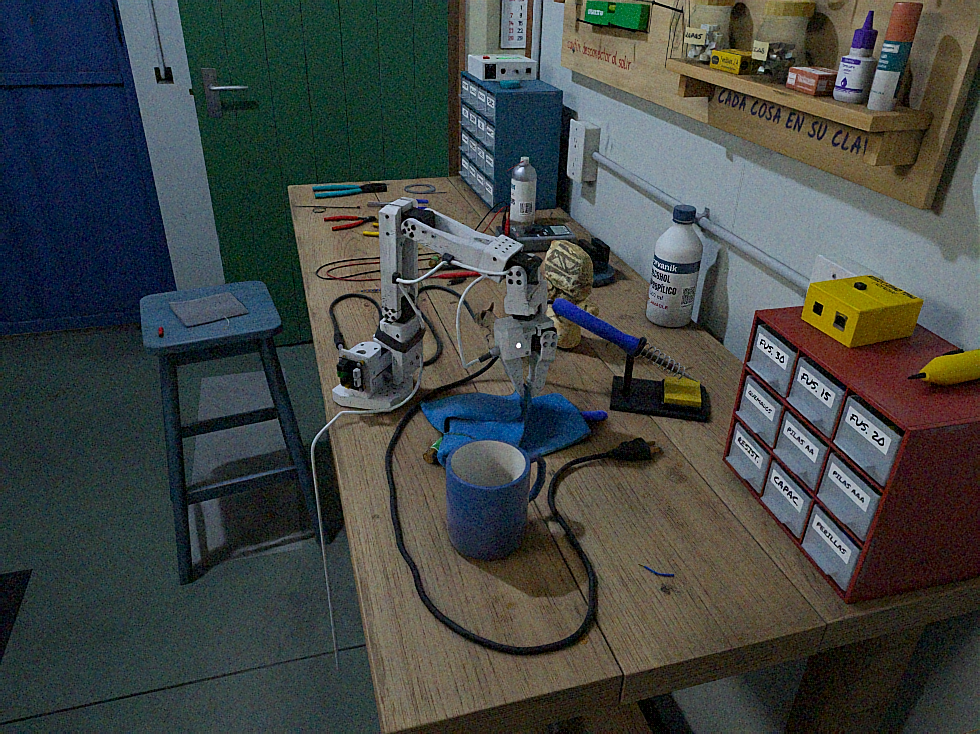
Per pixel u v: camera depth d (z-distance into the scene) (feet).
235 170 8.424
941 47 2.291
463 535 2.306
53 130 8.775
